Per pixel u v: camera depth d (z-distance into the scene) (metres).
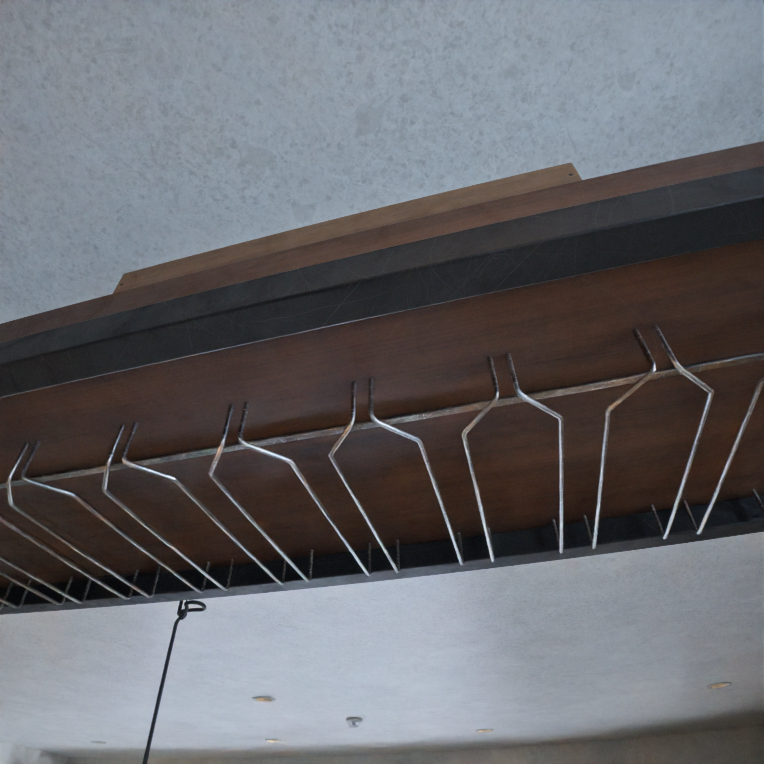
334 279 0.315
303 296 0.315
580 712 2.961
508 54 0.523
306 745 3.786
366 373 0.407
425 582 1.504
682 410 0.442
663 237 0.285
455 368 0.403
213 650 2.004
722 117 0.564
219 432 0.462
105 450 0.482
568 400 0.431
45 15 0.490
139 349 0.347
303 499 0.545
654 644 1.995
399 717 2.980
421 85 0.545
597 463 0.499
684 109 0.559
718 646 2.046
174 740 3.711
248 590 0.650
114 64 0.526
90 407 0.437
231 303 0.327
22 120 0.564
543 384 0.417
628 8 0.490
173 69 0.531
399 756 4.065
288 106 0.560
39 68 0.526
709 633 1.914
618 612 1.713
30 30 0.499
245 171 0.614
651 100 0.553
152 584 0.674
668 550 1.369
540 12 0.494
